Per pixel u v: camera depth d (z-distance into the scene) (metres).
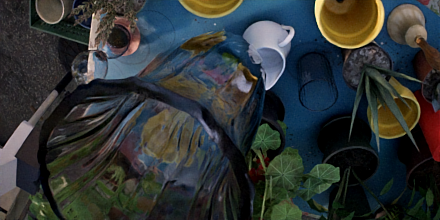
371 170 0.568
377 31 0.391
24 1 1.325
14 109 1.911
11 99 1.845
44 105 1.182
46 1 1.009
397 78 0.536
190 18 0.530
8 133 2.128
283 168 0.455
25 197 2.103
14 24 1.427
